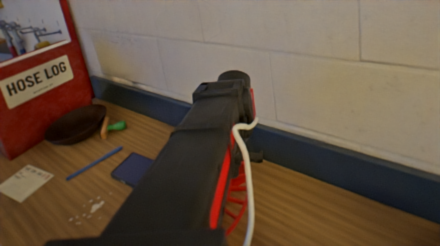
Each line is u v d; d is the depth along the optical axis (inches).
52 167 27.72
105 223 21.10
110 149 29.38
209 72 27.40
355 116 20.23
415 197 18.72
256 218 20.11
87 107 35.57
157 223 4.69
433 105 17.16
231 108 10.12
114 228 4.68
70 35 39.37
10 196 24.64
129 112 36.09
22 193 24.81
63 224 21.42
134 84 35.77
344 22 18.67
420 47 16.62
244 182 23.31
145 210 5.04
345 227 18.78
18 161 29.20
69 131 33.25
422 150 18.33
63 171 27.00
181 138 7.86
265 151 25.23
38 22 44.67
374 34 17.84
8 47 56.69
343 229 18.66
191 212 4.89
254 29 22.89
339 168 21.38
